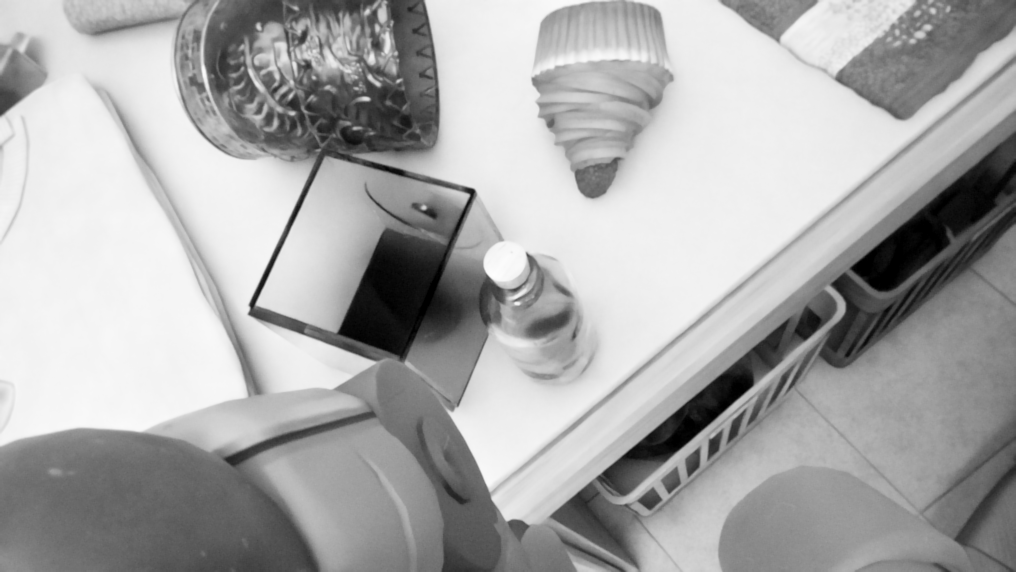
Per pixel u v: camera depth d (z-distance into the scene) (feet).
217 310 1.376
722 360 1.237
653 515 4.051
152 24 1.687
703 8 1.340
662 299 1.228
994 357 3.812
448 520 0.237
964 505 3.685
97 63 1.701
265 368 1.390
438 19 1.485
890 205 1.174
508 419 1.246
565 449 1.205
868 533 0.345
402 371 0.269
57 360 1.391
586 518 3.189
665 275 1.237
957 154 1.171
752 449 4.003
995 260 3.923
